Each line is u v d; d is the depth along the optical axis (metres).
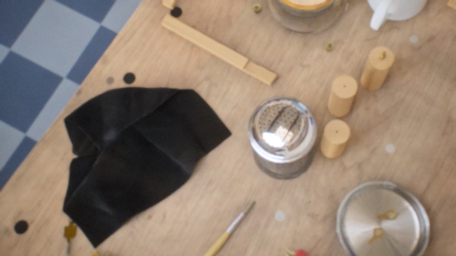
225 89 0.831
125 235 0.779
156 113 0.818
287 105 0.675
